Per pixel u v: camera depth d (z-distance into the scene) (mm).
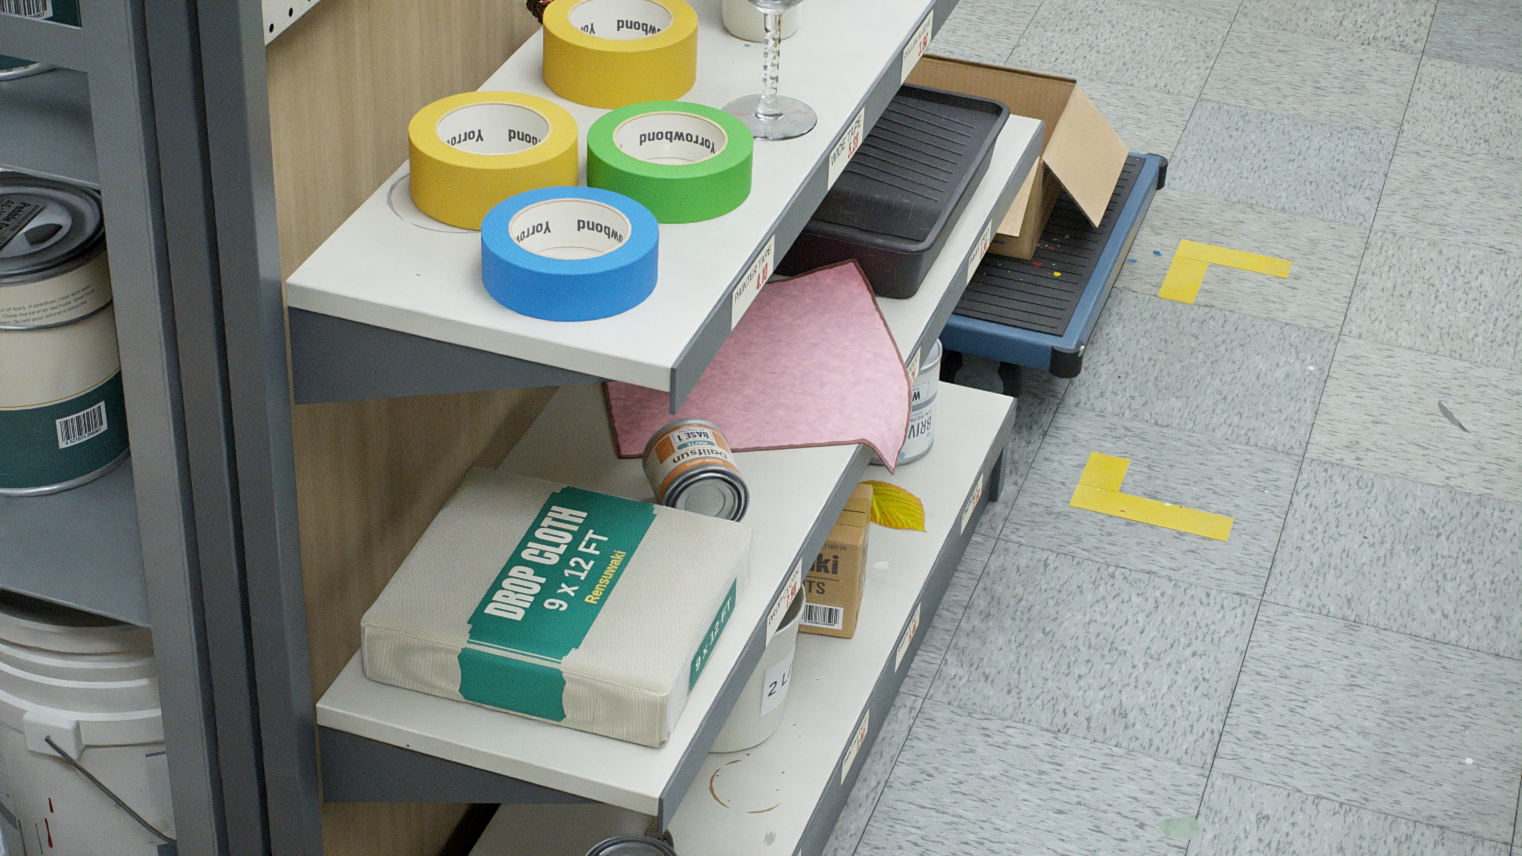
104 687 1998
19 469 1936
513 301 1629
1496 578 2887
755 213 1755
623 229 1672
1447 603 2844
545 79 1905
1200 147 3740
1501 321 3363
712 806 2325
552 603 1867
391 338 1655
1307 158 3726
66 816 2094
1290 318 3345
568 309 1620
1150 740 2627
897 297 2363
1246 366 3241
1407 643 2781
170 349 1684
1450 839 2521
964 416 2880
